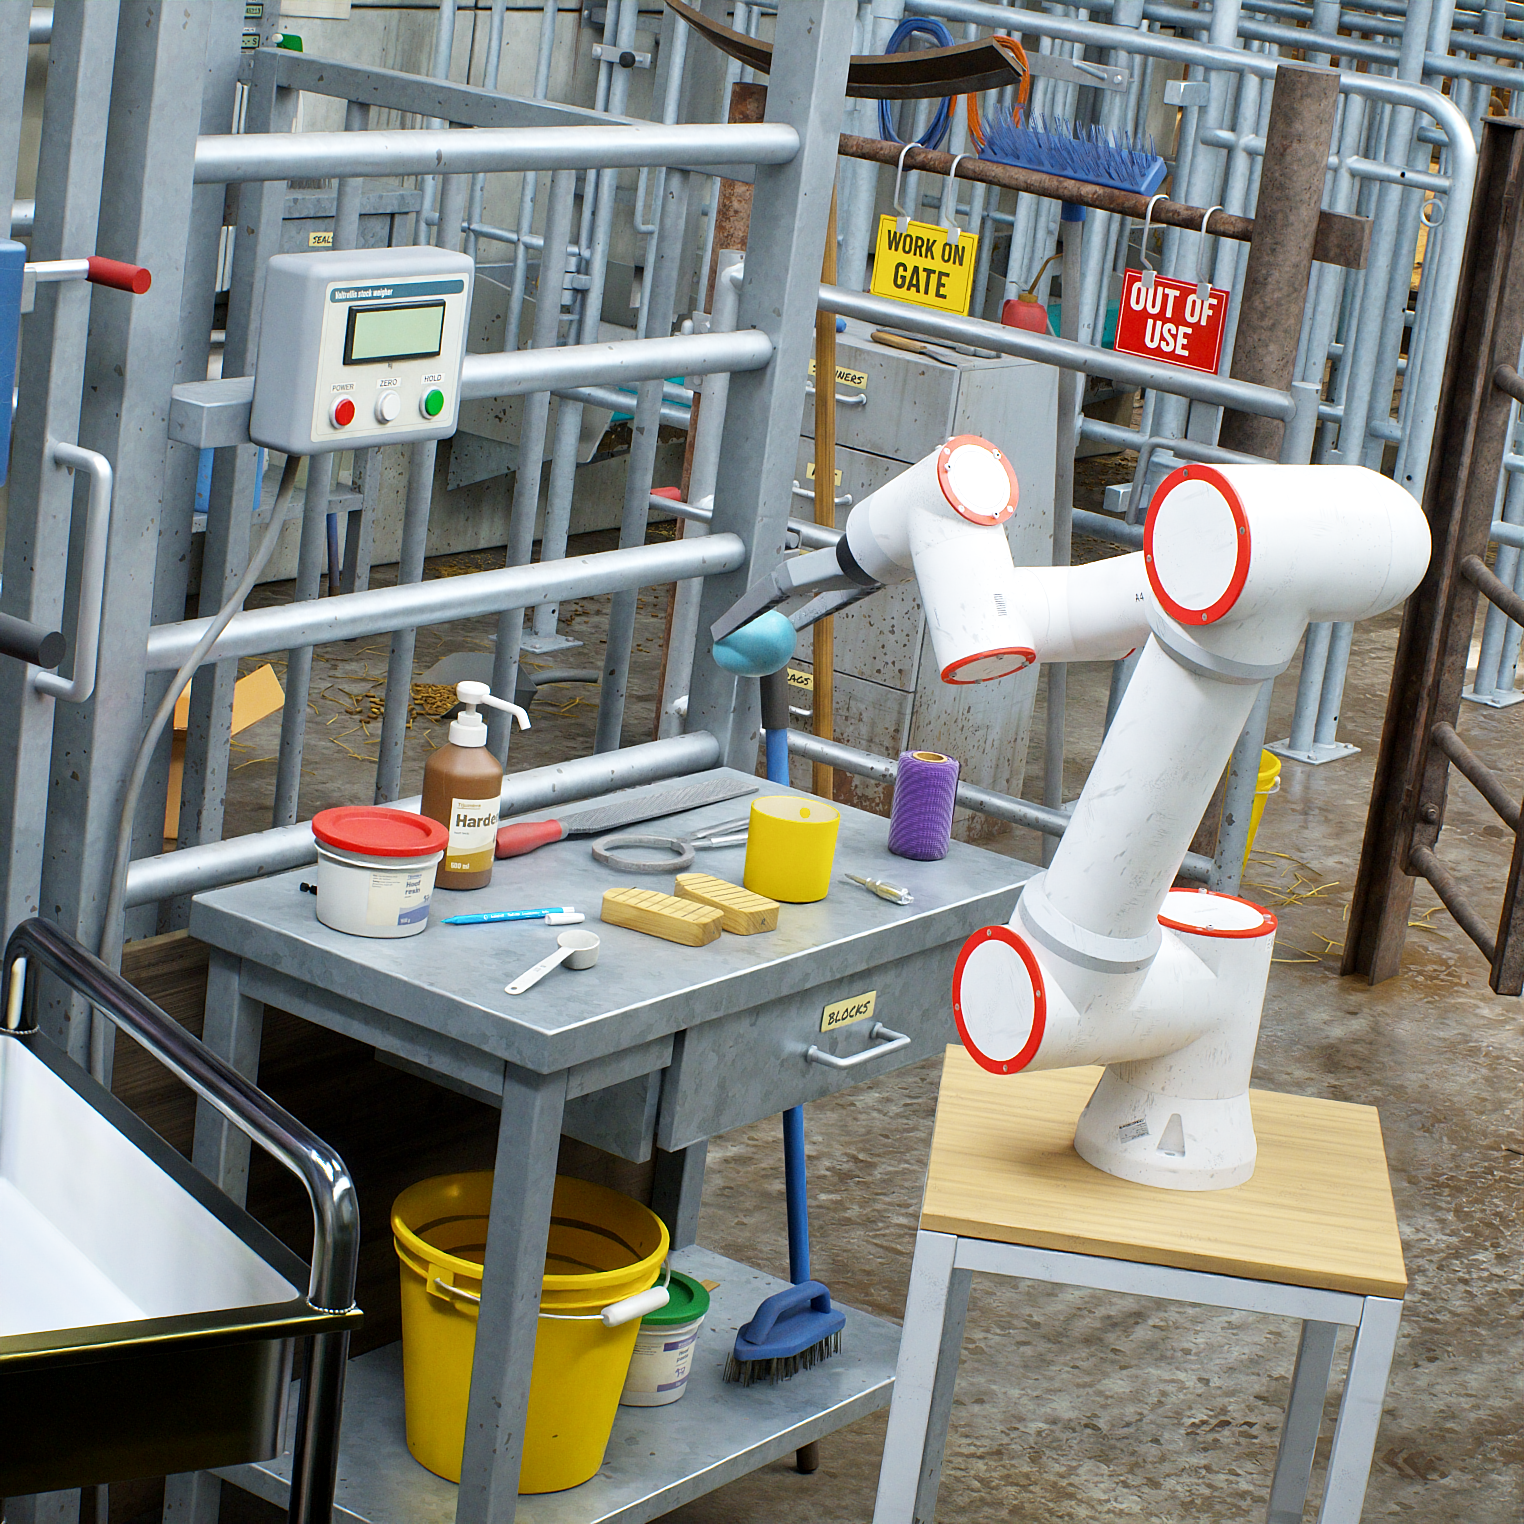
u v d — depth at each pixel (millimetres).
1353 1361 2970
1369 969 6343
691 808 3956
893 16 6990
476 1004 3294
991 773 6794
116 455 3279
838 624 6563
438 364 3430
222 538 4646
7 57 3046
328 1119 3792
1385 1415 4628
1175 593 2800
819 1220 5010
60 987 3414
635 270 8341
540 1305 3491
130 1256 2350
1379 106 10231
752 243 4049
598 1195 3709
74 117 3128
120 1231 2361
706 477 5788
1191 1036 3055
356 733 6971
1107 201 5417
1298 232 5244
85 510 3310
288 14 7555
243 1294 2221
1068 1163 3106
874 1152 5275
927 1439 4039
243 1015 3491
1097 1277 2970
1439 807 6062
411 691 7299
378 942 3415
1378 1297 2954
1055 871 2958
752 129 3937
